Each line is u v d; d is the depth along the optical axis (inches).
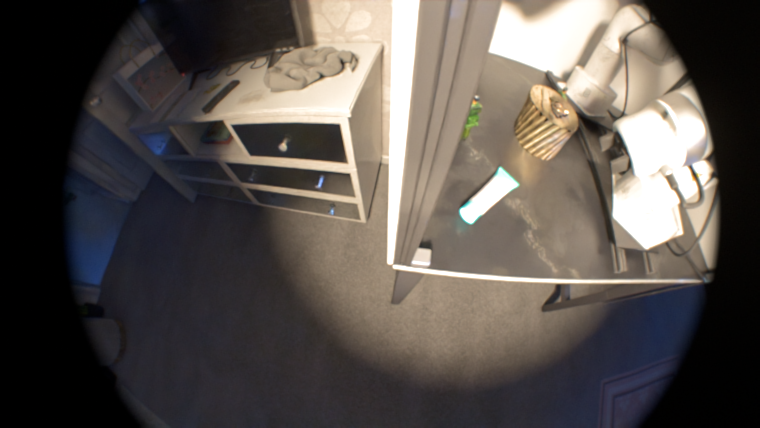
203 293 40.87
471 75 2.18
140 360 29.59
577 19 12.77
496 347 38.52
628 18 7.46
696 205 3.38
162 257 43.46
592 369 33.06
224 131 30.39
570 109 11.70
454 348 38.90
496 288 43.99
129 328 32.68
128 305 35.52
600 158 14.37
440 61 2.14
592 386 30.99
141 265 41.51
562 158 13.85
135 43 20.23
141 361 29.54
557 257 10.65
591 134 15.71
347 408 33.00
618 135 6.00
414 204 5.53
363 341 39.52
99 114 17.93
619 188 10.76
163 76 23.44
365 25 25.94
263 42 22.18
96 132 30.15
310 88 22.48
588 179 13.18
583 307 40.62
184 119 22.12
